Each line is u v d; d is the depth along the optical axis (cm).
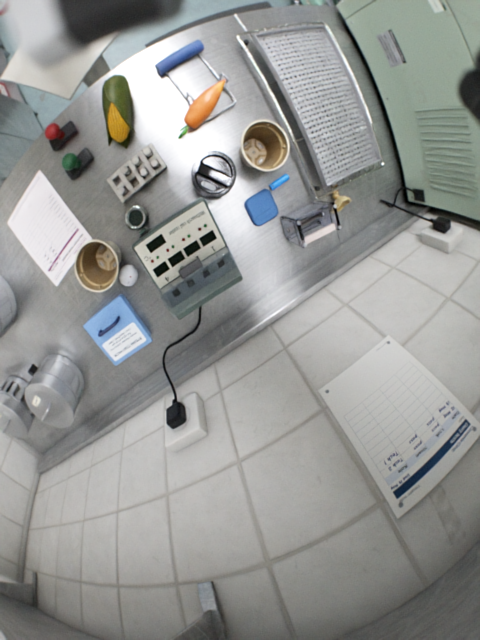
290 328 46.9
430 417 20.8
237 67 29.8
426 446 19.0
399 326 32.7
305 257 55.0
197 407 40.4
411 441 20.6
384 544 14.8
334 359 36.0
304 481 25.1
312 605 13.1
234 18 22.3
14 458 48.9
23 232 32.2
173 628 14.1
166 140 34.9
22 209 29.9
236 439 34.9
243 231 48.2
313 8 21.2
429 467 17.3
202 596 17.2
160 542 26.0
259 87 33.1
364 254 48.5
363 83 34.4
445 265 34.0
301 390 35.4
